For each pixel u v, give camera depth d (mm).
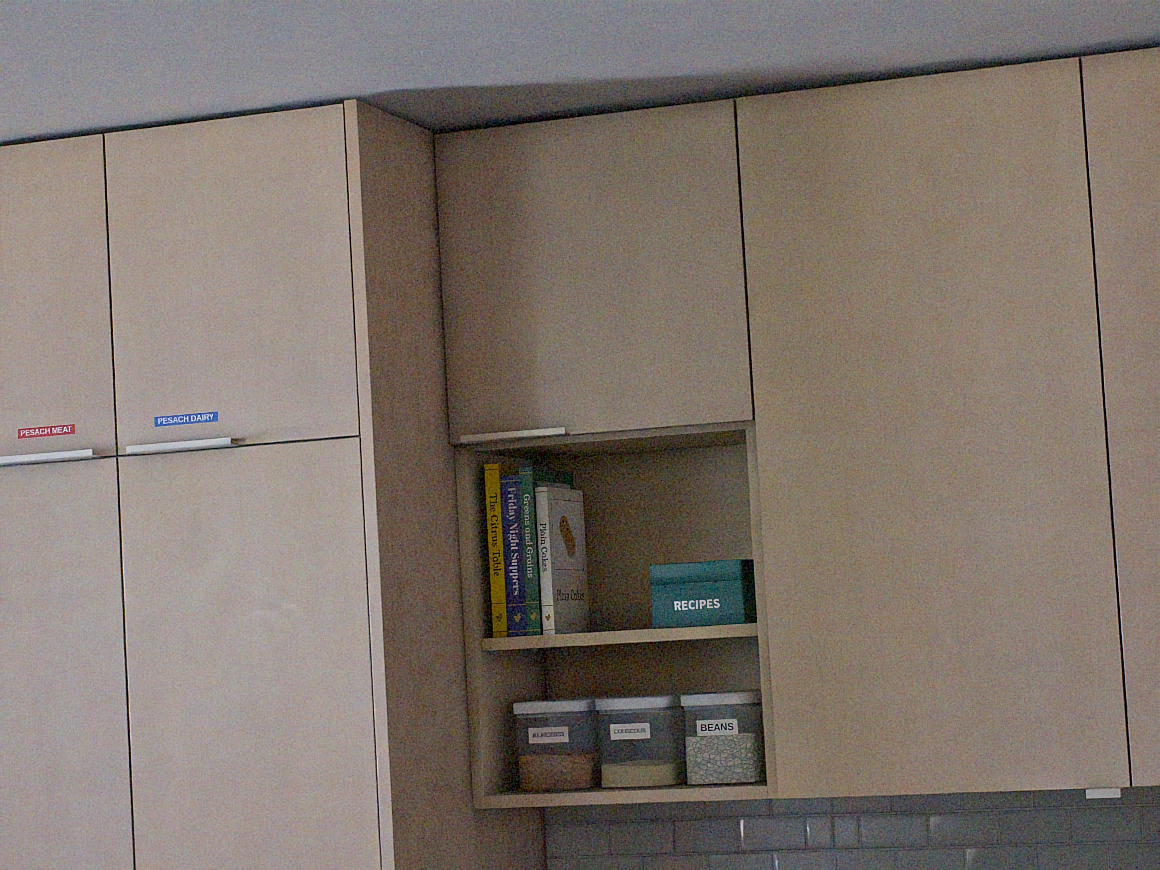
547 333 3870
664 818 4108
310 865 3640
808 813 4038
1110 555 3597
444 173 3935
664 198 3825
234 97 3675
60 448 3796
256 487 3696
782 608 3736
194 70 3493
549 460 4196
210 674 3703
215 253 3735
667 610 3863
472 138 3924
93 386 3785
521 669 4076
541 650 4169
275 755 3665
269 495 3689
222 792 3687
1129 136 3619
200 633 3711
